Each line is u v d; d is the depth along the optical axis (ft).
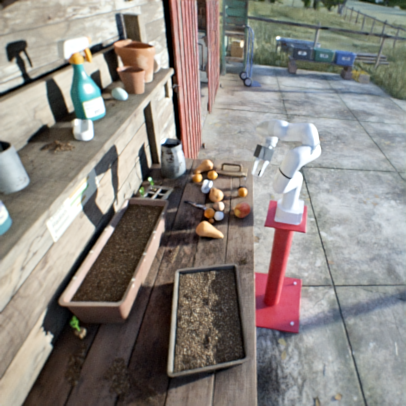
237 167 5.862
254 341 3.129
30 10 2.521
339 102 19.605
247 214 4.665
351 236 8.771
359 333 6.270
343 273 7.563
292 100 18.632
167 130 7.314
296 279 7.163
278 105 17.502
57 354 2.788
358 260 8.007
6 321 2.233
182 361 2.762
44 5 2.690
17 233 1.604
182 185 5.211
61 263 2.896
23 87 2.351
